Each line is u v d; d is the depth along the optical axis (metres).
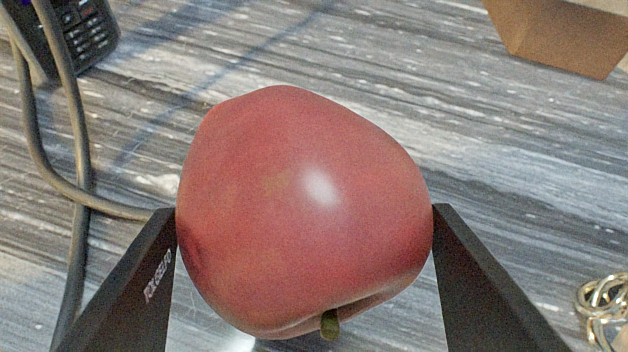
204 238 0.104
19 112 0.317
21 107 0.320
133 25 0.362
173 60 0.346
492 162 0.314
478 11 0.386
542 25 0.335
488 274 0.091
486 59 0.360
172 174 0.299
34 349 0.245
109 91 0.329
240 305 0.103
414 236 0.107
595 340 0.253
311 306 0.101
